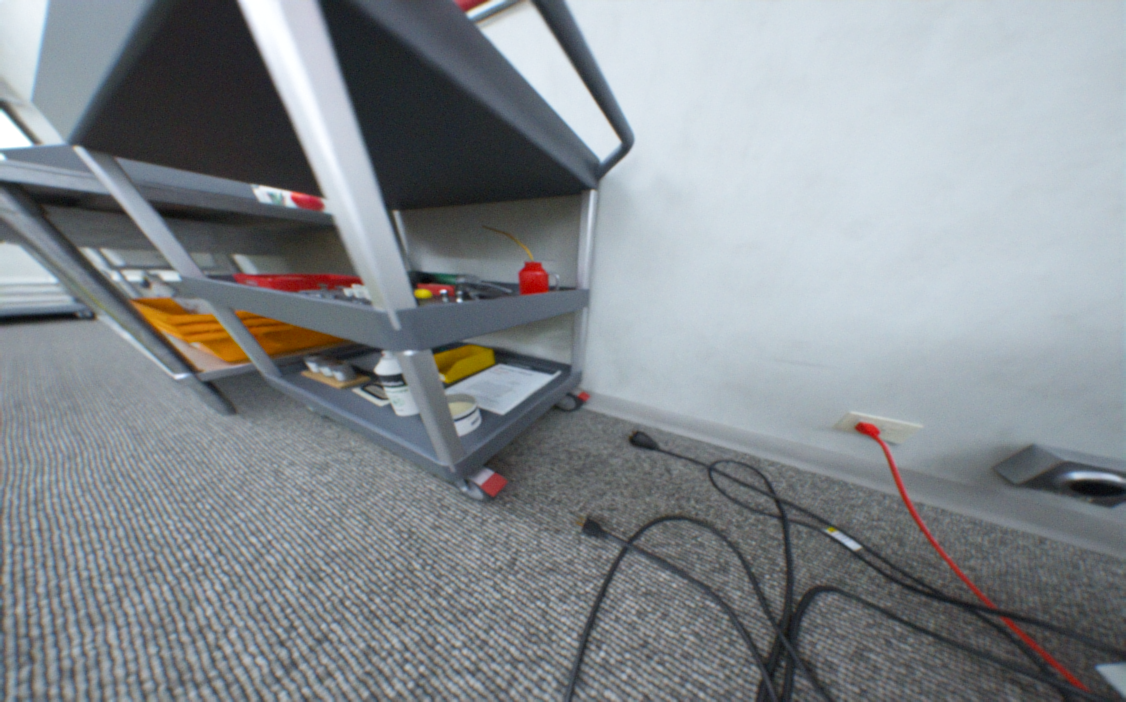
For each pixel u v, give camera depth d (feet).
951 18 0.942
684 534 1.506
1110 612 1.225
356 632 1.053
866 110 1.119
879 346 1.501
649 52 1.314
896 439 1.689
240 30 0.586
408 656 0.994
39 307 4.971
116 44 0.664
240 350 2.458
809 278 1.486
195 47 0.639
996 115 0.997
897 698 0.944
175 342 2.913
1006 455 1.498
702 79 1.282
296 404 2.671
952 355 1.387
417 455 1.336
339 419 1.706
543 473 1.910
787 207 1.378
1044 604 1.245
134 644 0.995
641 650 1.037
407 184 1.685
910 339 1.428
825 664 1.020
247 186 2.133
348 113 0.563
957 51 0.968
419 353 0.897
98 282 1.720
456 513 1.574
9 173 1.357
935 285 1.287
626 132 1.289
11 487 1.619
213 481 1.724
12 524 1.405
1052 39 0.886
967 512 1.712
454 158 1.241
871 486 1.901
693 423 2.345
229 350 2.395
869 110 1.116
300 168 1.471
